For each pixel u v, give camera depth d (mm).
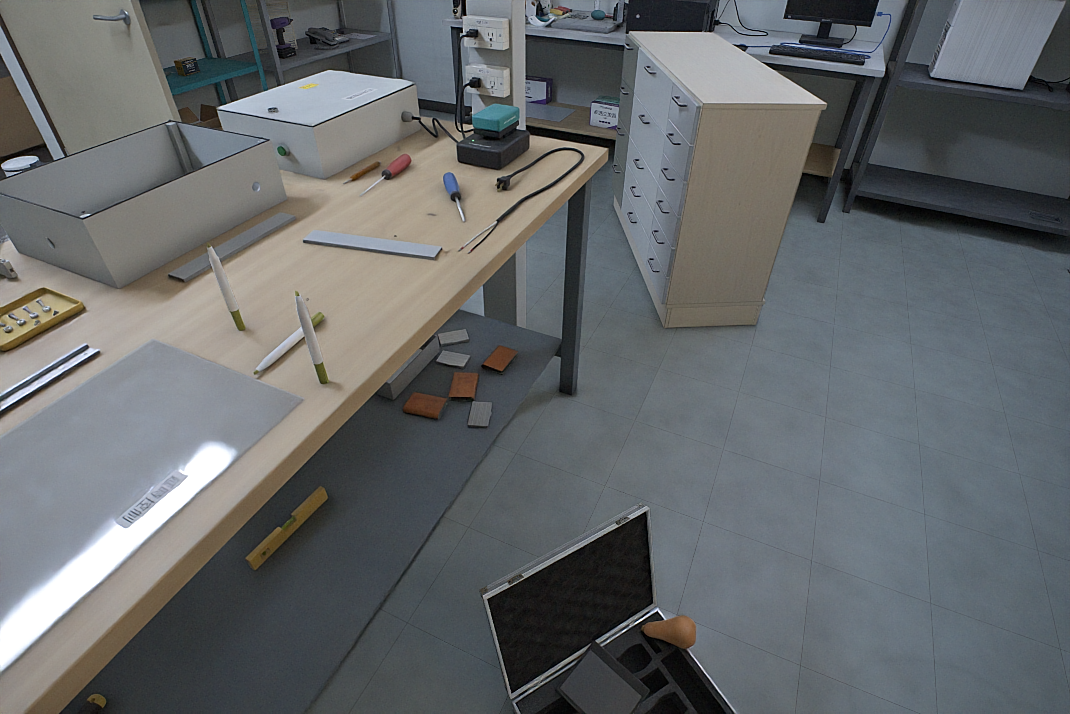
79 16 2316
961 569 1514
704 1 2857
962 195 3115
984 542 1579
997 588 1471
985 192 3158
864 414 1969
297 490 1439
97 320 887
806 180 3574
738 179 1942
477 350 1886
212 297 941
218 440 700
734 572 1502
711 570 1506
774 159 1906
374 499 1423
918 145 3299
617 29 3150
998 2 2513
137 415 730
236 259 1037
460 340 1908
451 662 1314
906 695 1268
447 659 1319
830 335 2318
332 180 1319
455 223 1160
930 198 3070
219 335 862
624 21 3333
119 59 2373
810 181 3563
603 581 1247
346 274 1003
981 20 2575
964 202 3042
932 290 2603
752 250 2130
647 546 1287
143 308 914
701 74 2048
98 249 906
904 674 1304
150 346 839
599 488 1707
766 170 1929
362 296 950
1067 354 2252
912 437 1888
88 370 795
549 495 1685
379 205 1220
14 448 682
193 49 3366
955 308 2492
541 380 2075
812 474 1761
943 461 1808
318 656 1128
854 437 1884
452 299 955
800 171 1941
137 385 773
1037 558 1540
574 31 3077
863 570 1510
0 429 705
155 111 2475
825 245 2914
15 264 1014
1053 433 1911
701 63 2183
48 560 569
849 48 2925
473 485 1707
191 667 1103
